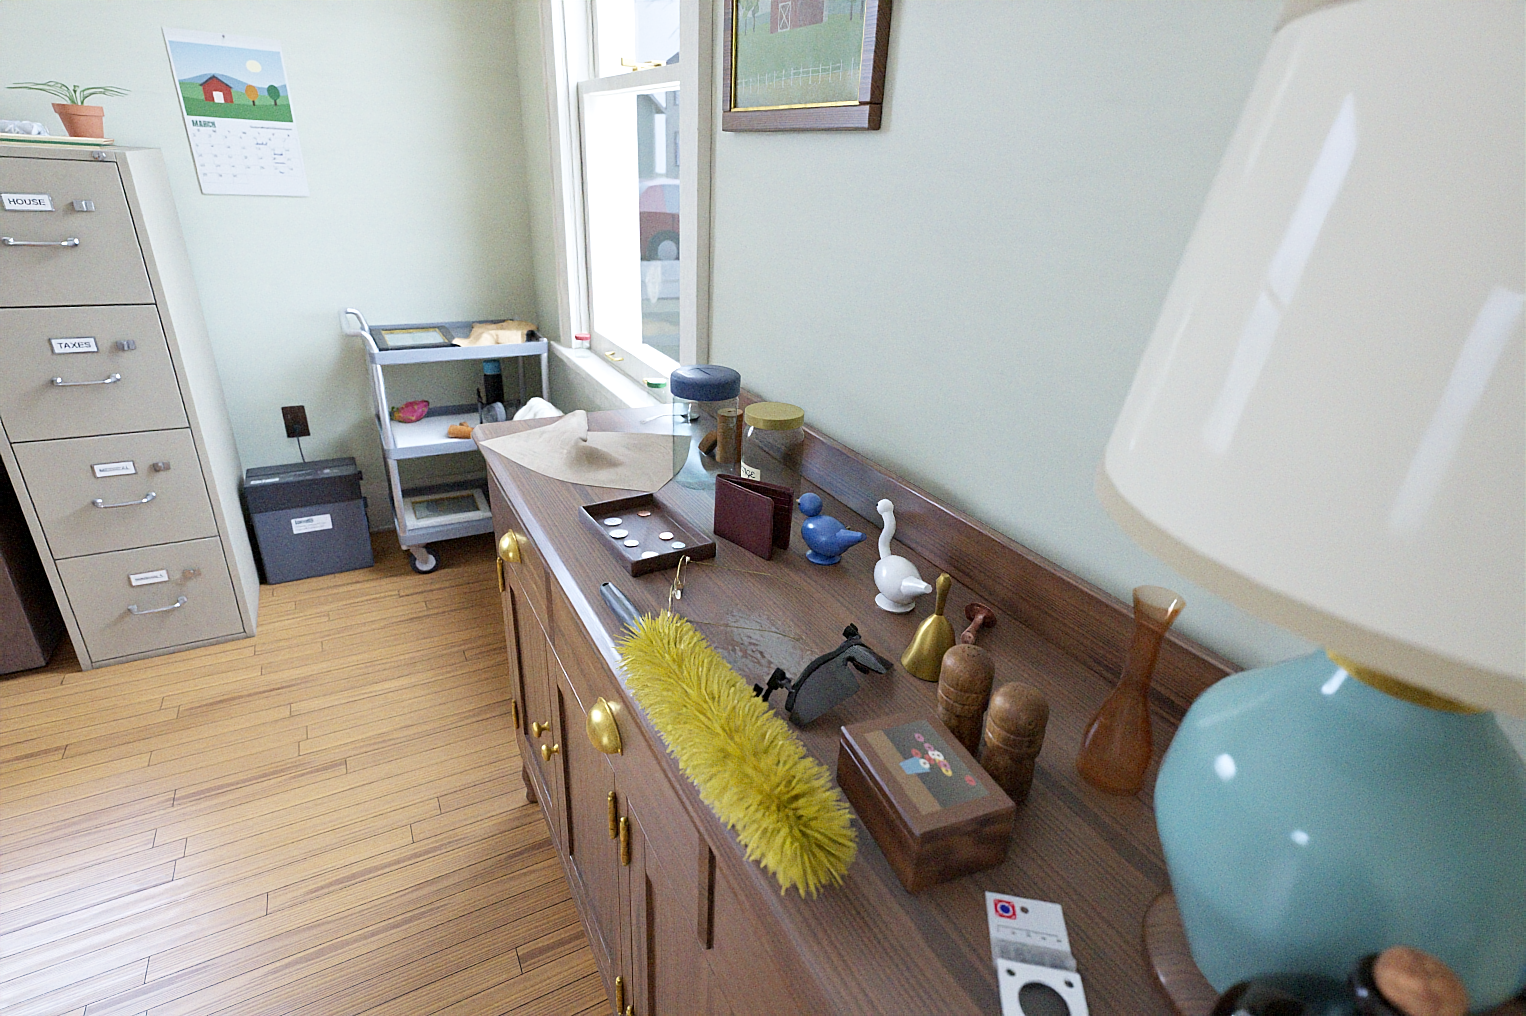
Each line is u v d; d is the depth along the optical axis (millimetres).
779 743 562
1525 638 252
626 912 1023
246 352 2605
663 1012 957
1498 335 246
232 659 2243
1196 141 700
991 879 578
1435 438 260
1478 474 253
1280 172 308
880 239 1108
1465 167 250
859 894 561
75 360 1910
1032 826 626
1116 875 587
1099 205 794
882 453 1183
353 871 1613
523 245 2887
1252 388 310
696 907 714
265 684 2147
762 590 947
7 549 2039
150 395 2005
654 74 1792
